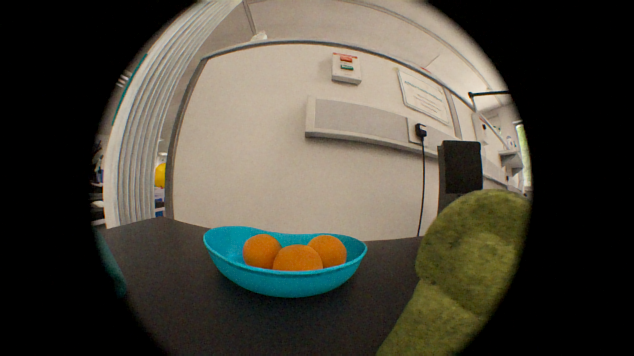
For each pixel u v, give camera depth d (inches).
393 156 16.90
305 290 4.48
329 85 16.34
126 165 7.52
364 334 2.86
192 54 12.29
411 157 17.01
